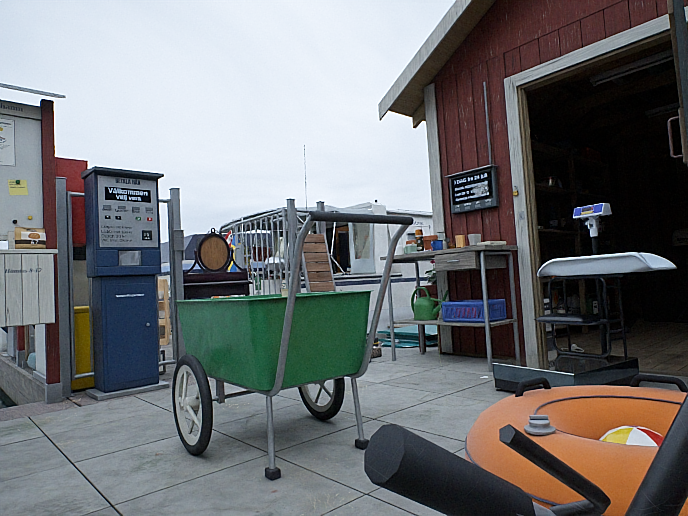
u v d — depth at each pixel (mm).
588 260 2658
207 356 1981
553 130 5633
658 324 5255
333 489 1513
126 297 3229
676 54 1973
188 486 1604
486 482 262
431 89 4130
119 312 3192
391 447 239
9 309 2697
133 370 3221
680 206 5856
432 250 3601
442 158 4061
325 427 2174
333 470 1669
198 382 1815
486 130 3757
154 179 3395
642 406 1420
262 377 1628
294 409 2526
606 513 916
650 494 374
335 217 1448
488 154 3729
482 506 255
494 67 3701
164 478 1685
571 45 3260
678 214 5875
